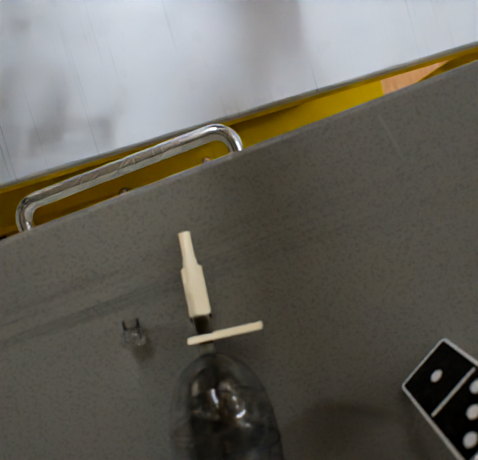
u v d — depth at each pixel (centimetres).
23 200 26.2
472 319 16.3
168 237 16.4
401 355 16.5
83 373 16.9
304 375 16.7
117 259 16.5
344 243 16.3
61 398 17.0
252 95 30.6
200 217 16.3
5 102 31.1
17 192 80.1
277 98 30.6
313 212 16.2
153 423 17.0
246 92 30.6
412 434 16.7
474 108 15.8
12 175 31.5
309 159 16.1
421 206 16.1
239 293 16.5
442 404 13.9
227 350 16.7
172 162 79.0
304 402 16.7
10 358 16.9
